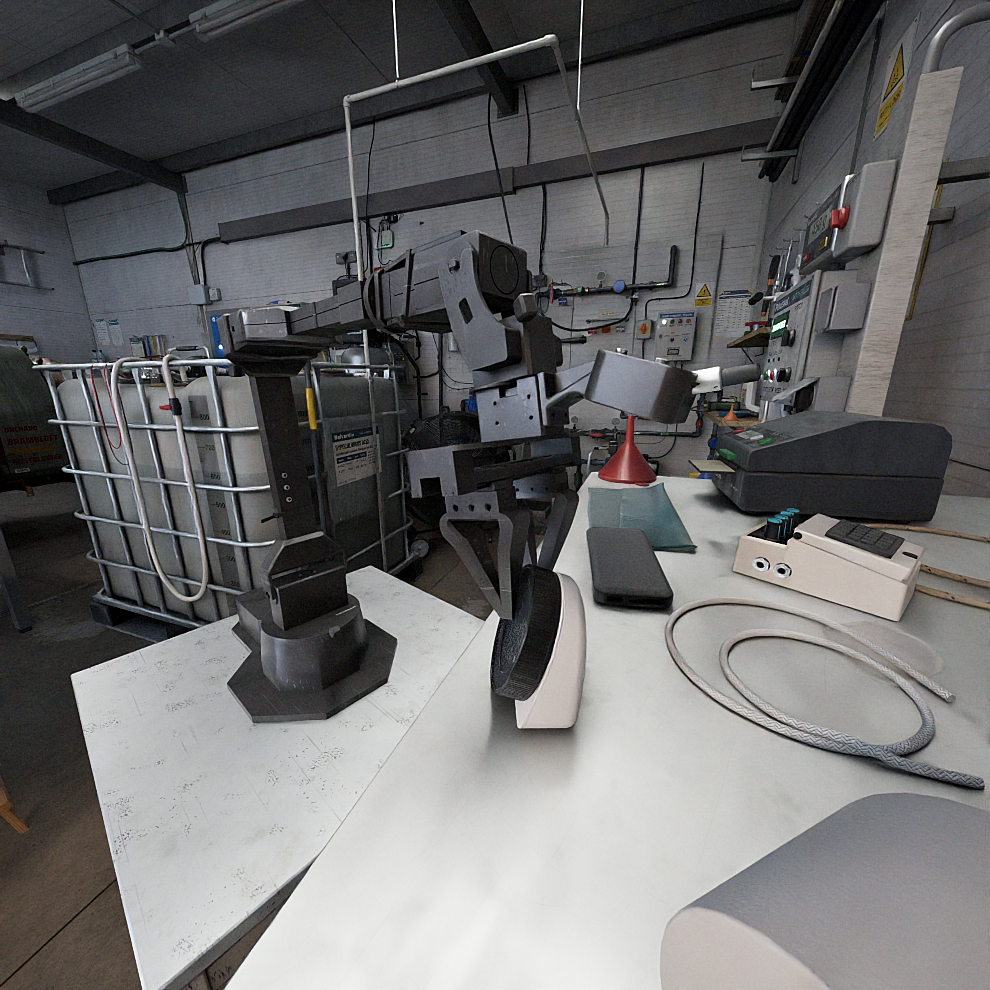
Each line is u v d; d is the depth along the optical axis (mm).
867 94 1389
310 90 3191
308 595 540
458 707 259
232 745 459
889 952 76
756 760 221
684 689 273
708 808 197
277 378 504
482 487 227
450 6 2183
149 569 1740
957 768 216
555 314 3259
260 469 1418
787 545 397
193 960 289
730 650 311
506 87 2902
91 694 537
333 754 447
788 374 895
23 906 902
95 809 1107
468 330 243
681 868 173
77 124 3584
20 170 4343
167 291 4701
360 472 1798
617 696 267
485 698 266
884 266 682
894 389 1072
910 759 221
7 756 1267
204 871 341
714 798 202
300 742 462
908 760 213
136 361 1454
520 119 3052
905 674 285
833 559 371
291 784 414
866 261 729
